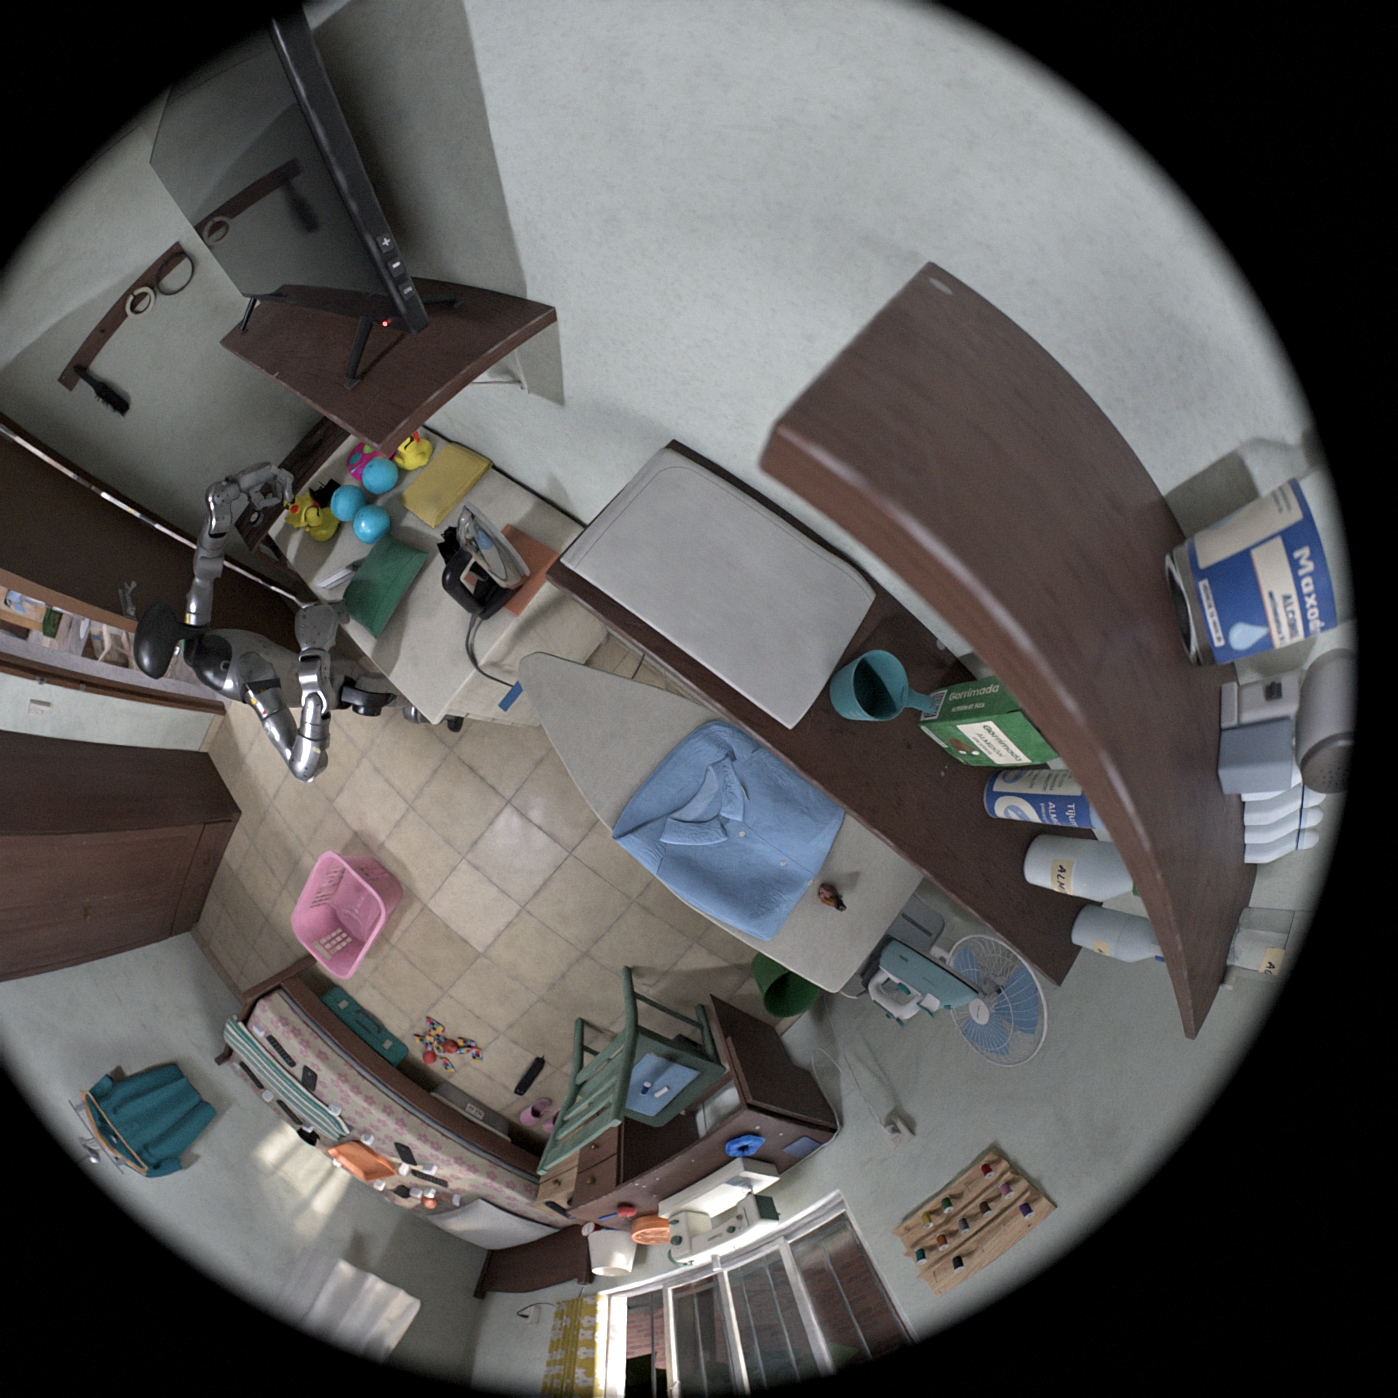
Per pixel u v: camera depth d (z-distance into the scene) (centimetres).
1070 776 22.6
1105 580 7.2
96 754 82.9
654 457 40.8
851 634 37.0
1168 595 7.0
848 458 7.8
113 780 86.6
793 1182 54.5
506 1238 57.7
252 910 148.3
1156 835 5.4
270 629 123.8
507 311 32.7
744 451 37.1
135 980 71.7
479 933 149.6
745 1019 132.3
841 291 16.7
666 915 150.4
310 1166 60.9
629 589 38.0
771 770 72.7
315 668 58.6
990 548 7.3
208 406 80.4
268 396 101.0
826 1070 93.8
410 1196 70.3
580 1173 77.7
